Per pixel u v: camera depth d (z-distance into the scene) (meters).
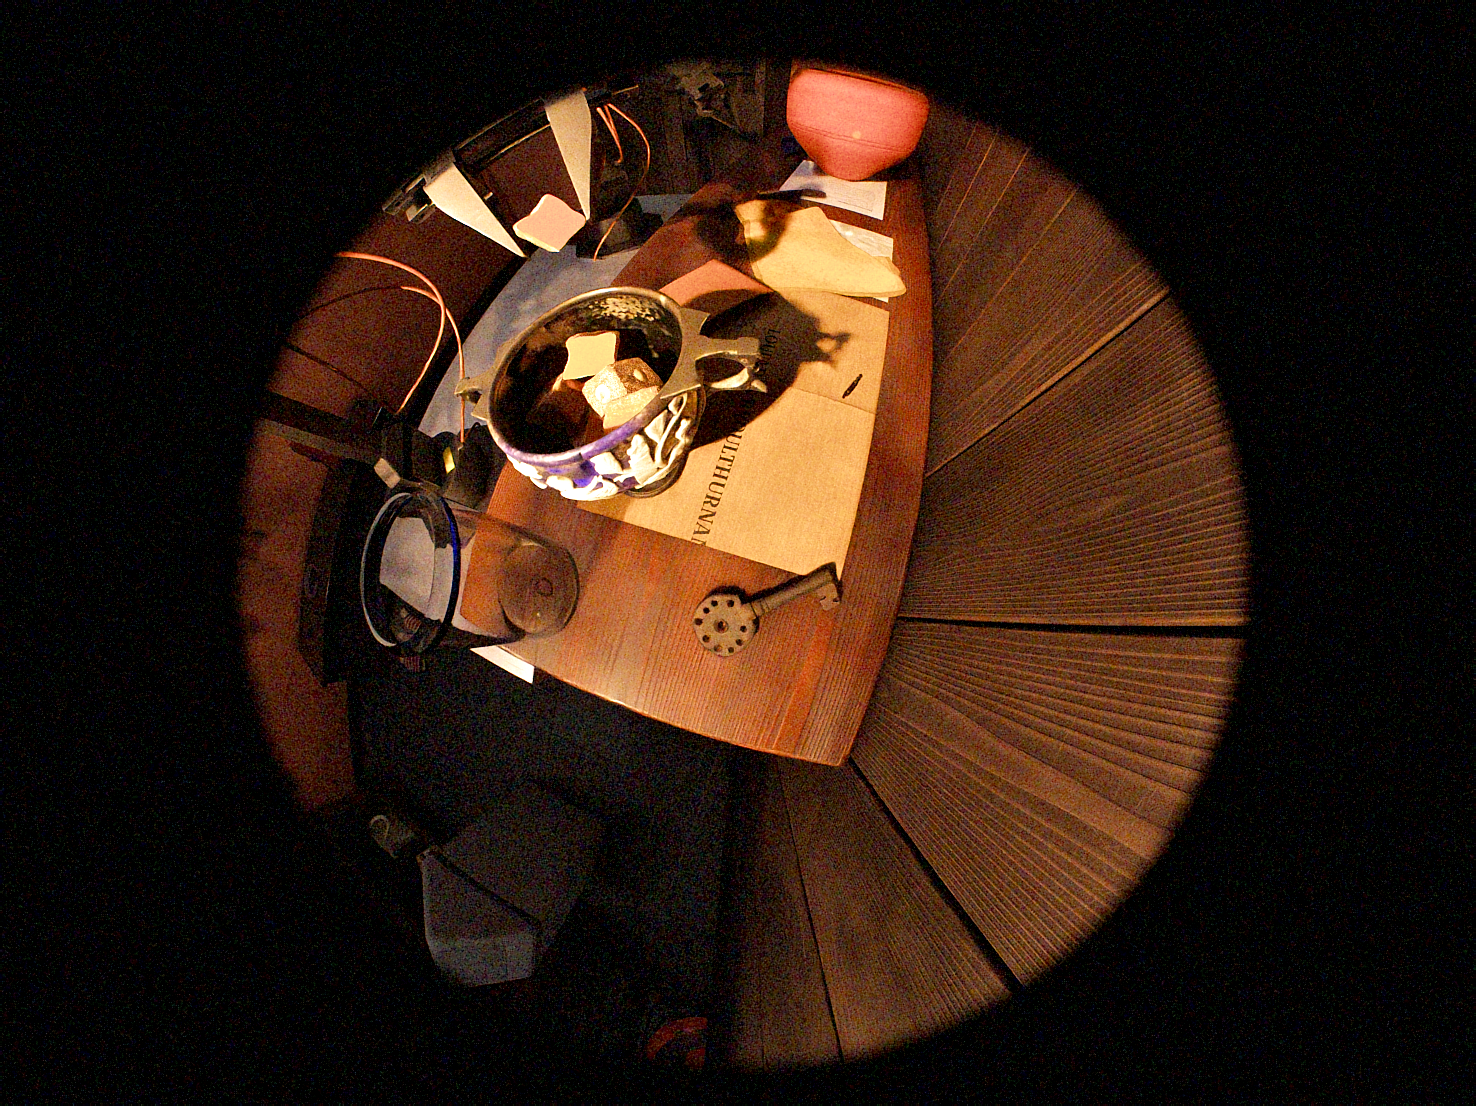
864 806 0.196
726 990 0.192
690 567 0.262
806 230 0.296
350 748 0.934
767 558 0.257
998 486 0.165
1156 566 0.054
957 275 0.235
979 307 0.194
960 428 0.224
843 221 0.313
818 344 0.278
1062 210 0.066
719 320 0.278
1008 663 0.124
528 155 0.630
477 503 0.429
